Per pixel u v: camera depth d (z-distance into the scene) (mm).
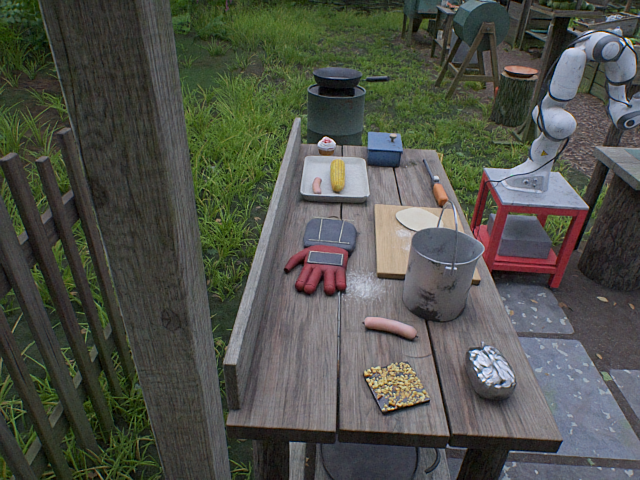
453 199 1439
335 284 1033
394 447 1258
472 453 878
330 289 1011
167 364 492
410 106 4901
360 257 1154
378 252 1143
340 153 1728
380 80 1829
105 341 1461
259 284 901
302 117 4596
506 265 2296
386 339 915
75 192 1262
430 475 1200
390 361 866
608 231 2305
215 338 1935
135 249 413
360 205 1386
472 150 3871
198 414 536
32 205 1079
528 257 2336
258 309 904
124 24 313
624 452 1599
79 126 353
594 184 2477
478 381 787
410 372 832
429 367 857
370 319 928
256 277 891
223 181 3177
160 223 397
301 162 1645
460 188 3342
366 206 1381
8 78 4981
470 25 4873
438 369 857
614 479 1515
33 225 1085
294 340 904
